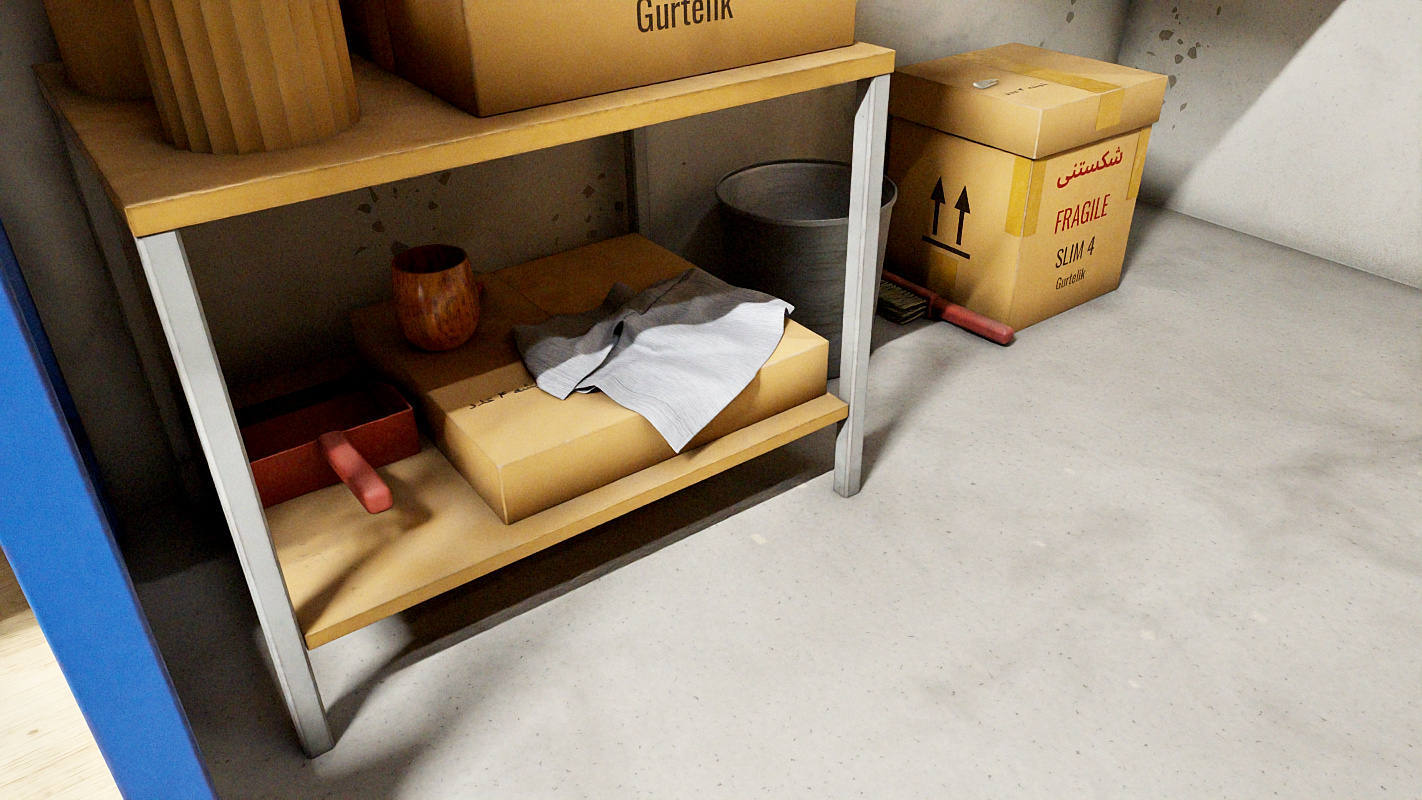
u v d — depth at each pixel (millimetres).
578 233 1247
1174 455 1126
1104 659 870
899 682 852
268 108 627
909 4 1409
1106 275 1451
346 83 671
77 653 485
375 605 773
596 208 1248
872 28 1388
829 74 812
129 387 1013
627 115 718
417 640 901
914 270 1469
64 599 470
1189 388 1246
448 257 999
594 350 953
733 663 872
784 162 1322
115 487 1046
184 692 854
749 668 867
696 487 1088
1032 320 1387
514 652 887
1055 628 902
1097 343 1347
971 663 868
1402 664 860
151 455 1054
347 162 618
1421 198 1433
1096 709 824
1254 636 890
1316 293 1464
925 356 1324
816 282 1188
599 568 979
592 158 1215
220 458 649
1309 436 1153
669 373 925
